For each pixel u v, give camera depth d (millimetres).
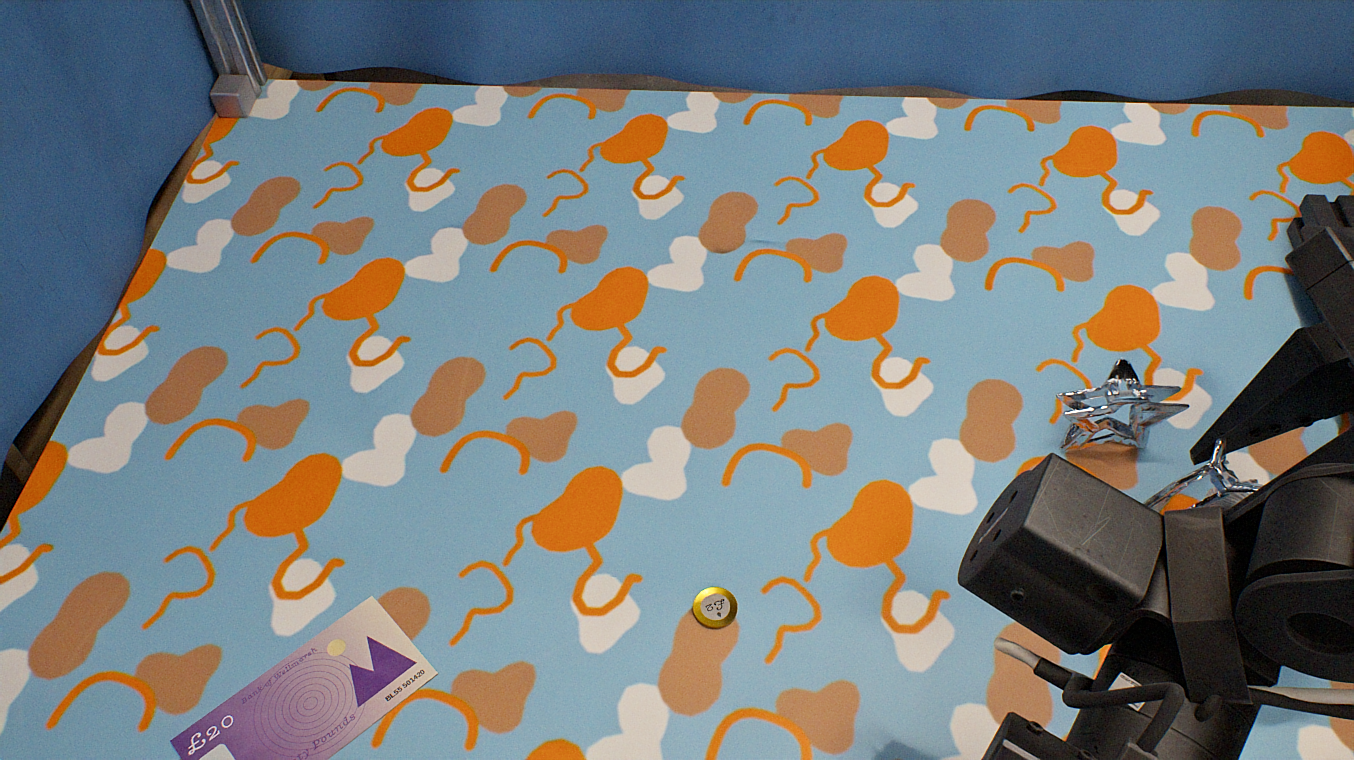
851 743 678
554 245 949
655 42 1063
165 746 686
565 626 730
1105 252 930
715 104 1062
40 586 756
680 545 765
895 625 725
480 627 730
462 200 986
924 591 740
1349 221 890
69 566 765
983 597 508
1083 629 489
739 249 941
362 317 902
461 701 699
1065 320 885
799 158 1012
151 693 707
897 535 767
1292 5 994
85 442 830
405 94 1081
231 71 1064
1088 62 1042
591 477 801
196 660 720
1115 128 1028
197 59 1031
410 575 755
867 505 782
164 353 882
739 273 924
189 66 1020
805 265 928
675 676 707
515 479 802
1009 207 966
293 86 1092
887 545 762
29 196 807
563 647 720
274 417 841
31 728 695
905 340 875
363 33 1080
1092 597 481
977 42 1021
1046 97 1831
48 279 839
